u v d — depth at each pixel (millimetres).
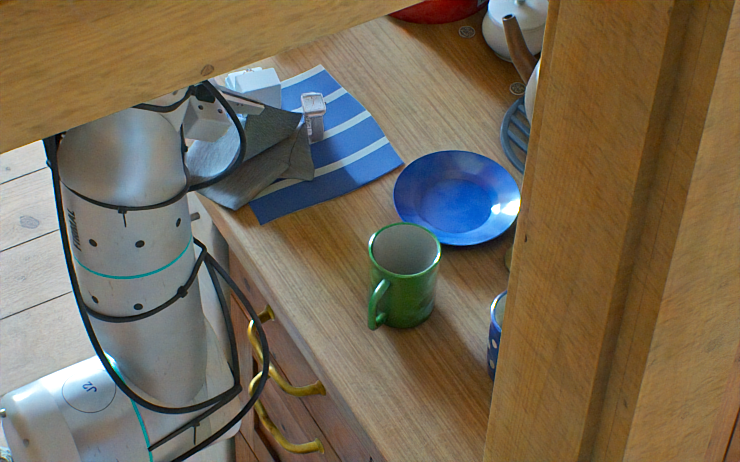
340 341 2060
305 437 2332
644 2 944
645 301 1085
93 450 1654
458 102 2311
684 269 1055
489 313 2092
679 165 995
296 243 2152
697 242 1041
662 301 1068
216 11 719
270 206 2187
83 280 1590
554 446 1248
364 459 2123
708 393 1185
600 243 1082
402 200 2178
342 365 2038
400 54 2364
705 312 1105
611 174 1040
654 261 1058
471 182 2216
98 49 701
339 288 2110
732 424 1279
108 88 718
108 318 1595
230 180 2206
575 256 1117
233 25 729
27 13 670
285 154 2235
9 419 1664
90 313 1605
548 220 1132
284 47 753
